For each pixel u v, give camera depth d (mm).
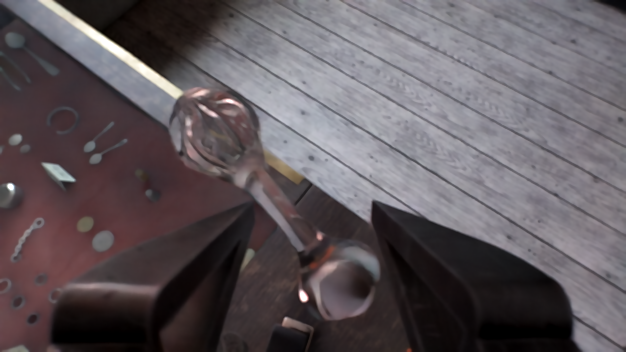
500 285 72
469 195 1436
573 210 1391
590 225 1366
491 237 1361
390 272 125
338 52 1741
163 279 75
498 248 90
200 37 1809
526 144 1511
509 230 1369
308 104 1628
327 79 1679
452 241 96
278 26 1821
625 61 1664
